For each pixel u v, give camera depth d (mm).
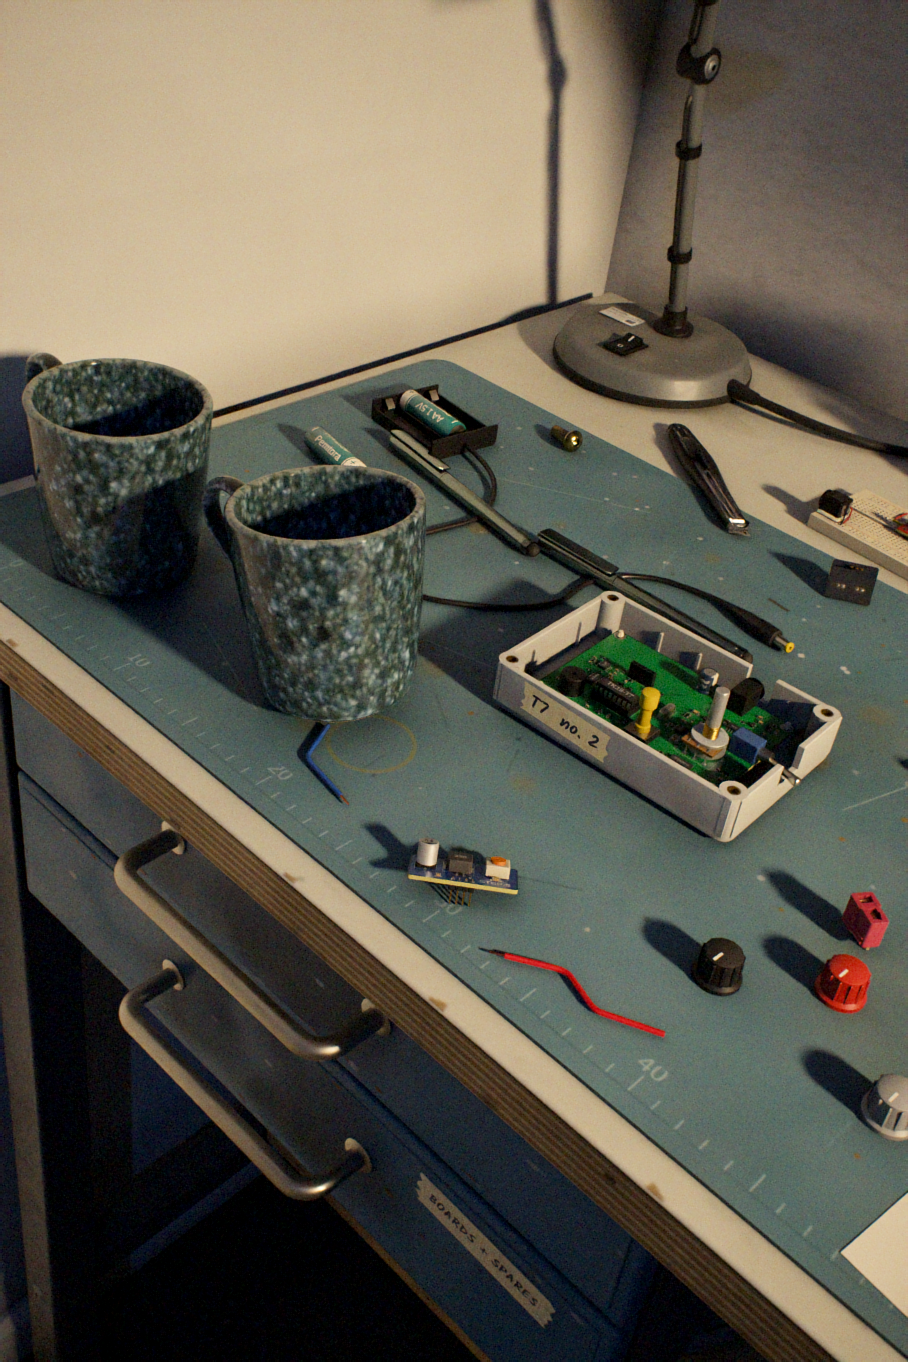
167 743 606
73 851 758
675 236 919
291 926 561
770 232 995
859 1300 434
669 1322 604
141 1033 689
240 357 869
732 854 586
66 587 687
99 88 713
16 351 752
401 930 533
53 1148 1009
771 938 550
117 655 648
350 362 943
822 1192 462
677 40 992
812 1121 484
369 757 610
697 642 664
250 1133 650
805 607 746
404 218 913
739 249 1017
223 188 797
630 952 536
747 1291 440
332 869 553
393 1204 647
